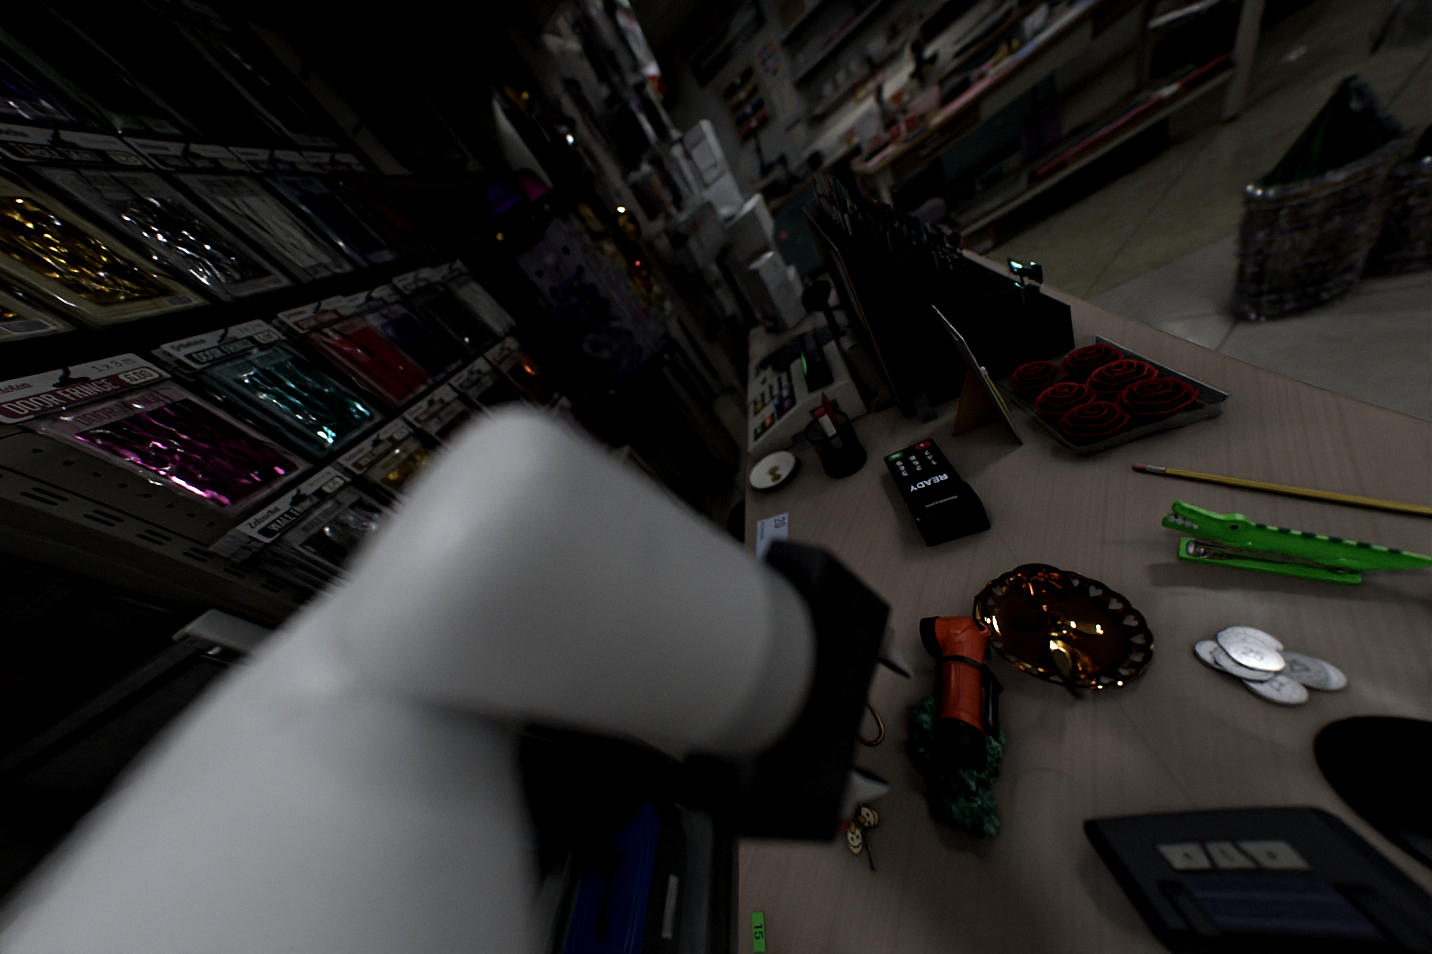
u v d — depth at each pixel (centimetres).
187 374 71.3
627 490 10.7
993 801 35.4
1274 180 130.4
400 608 7.4
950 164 388.9
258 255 82.8
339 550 73.4
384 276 116.6
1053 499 50.5
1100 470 50.0
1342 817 29.0
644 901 98.3
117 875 7.2
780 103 419.3
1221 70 227.9
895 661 25.4
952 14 378.4
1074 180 281.8
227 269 77.4
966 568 50.3
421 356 104.2
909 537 57.6
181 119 83.5
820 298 109.0
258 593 72.9
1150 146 263.0
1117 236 219.6
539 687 9.0
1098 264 212.1
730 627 12.0
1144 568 41.4
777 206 418.0
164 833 7.5
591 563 9.0
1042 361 61.9
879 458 72.2
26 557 68.6
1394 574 34.6
